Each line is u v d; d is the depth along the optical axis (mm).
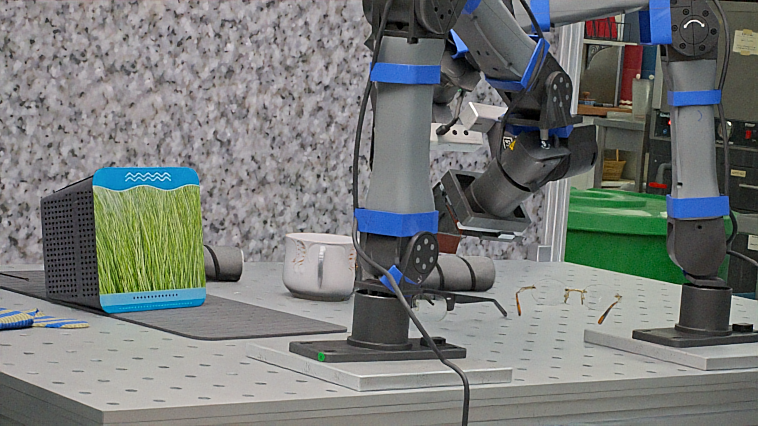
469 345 2393
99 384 1956
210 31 2951
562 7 2414
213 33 2954
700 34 2405
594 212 4255
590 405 2227
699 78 2423
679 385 2295
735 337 2462
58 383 1953
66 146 2826
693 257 2443
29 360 2057
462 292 2884
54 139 2813
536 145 2316
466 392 2053
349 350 2117
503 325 2584
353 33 3111
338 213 3133
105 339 2226
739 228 4223
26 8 2763
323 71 3084
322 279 2656
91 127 2847
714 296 2446
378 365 2098
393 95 2134
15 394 1963
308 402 1973
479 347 2384
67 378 1974
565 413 2205
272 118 3036
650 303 2930
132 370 2047
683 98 2426
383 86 2141
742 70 8140
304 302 2650
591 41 10491
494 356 2325
